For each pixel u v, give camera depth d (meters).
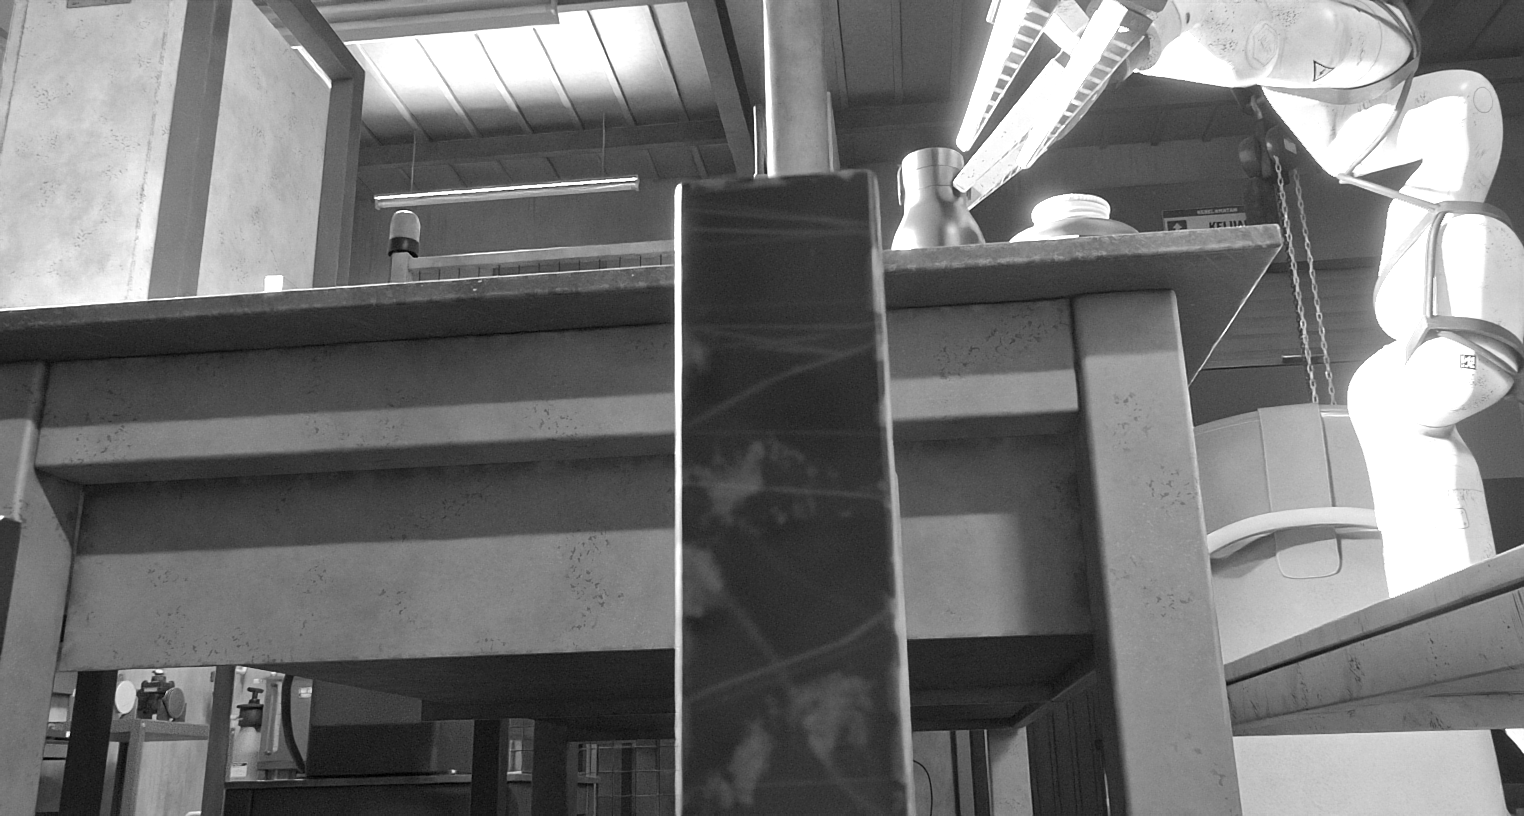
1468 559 1.150
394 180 6.371
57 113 1.577
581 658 0.781
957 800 5.382
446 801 2.079
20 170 1.558
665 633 0.636
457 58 5.341
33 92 1.591
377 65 5.376
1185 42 1.089
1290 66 1.187
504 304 0.610
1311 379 3.890
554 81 5.490
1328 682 0.861
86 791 1.829
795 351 0.130
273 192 1.850
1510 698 1.343
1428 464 1.183
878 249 0.133
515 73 5.461
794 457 0.126
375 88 5.549
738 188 0.136
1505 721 1.336
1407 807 2.066
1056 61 0.967
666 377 0.629
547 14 4.396
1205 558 0.569
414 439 0.634
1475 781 2.057
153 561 0.678
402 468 0.678
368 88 5.547
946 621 0.622
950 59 5.440
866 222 0.133
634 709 1.129
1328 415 2.185
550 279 0.602
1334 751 2.103
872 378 0.128
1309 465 2.181
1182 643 0.559
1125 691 0.556
